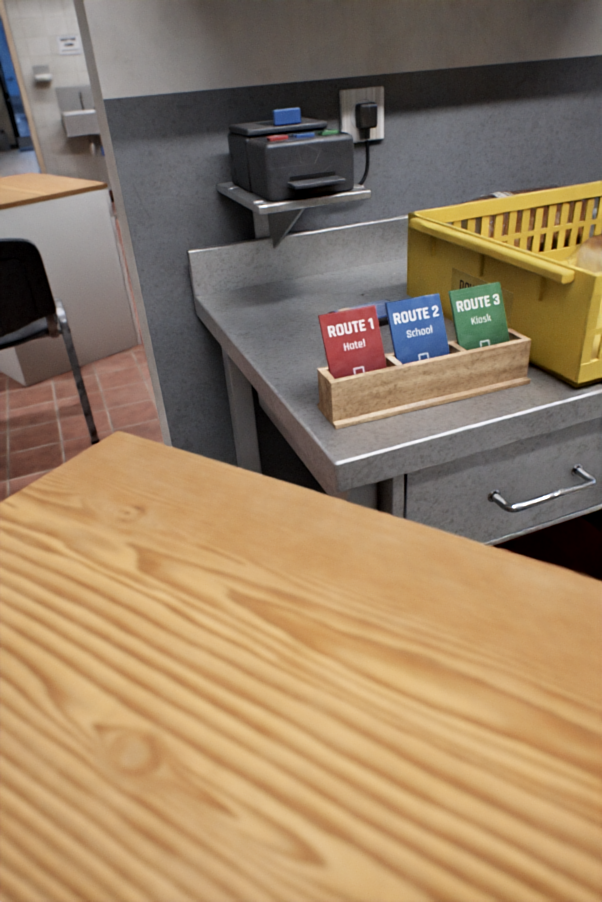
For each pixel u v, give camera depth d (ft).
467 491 2.597
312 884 0.799
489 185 4.338
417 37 3.720
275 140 3.044
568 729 0.953
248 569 1.291
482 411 2.475
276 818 0.870
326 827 0.856
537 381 2.658
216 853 0.837
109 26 3.162
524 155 4.329
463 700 1.005
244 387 4.056
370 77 3.728
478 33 3.838
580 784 0.882
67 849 0.853
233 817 0.875
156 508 1.486
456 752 0.933
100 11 3.121
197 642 1.139
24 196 9.247
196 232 3.775
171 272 3.829
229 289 3.934
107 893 0.805
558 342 2.573
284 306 3.627
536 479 2.718
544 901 0.767
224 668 1.087
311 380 2.799
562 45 4.066
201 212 3.732
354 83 3.711
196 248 3.788
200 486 1.550
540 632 1.109
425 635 1.119
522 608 1.158
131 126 3.398
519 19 3.889
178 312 3.958
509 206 3.539
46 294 7.177
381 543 1.332
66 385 9.923
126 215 3.592
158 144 3.485
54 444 8.397
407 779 0.904
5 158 36.171
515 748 0.933
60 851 0.852
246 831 0.858
